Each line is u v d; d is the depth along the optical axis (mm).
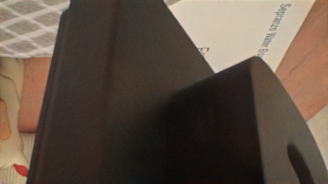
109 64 54
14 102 438
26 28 255
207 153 55
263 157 52
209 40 447
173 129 59
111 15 59
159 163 54
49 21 250
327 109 609
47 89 59
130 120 53
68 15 63
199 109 59
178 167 55
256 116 55
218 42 451
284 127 61
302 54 490
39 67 474
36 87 507
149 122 56
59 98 54
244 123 55
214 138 55
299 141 64
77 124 51
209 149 55
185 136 57
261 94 59
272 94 62
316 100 583
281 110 62
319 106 598
